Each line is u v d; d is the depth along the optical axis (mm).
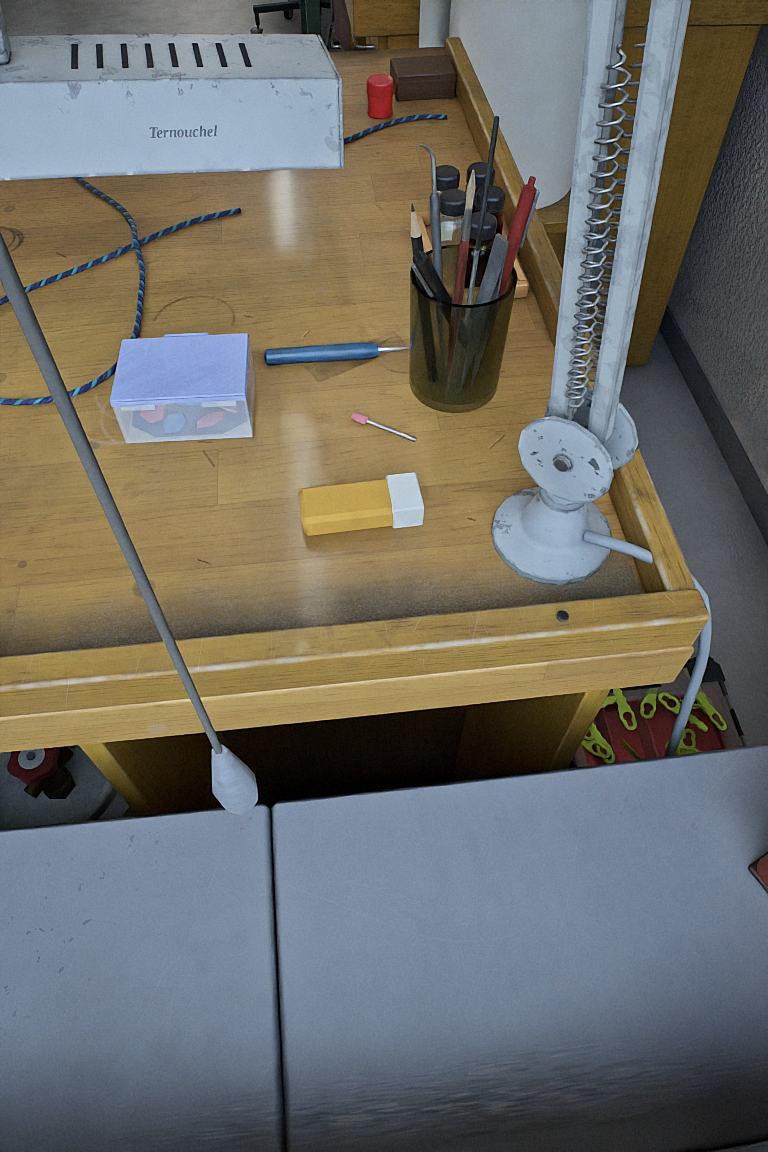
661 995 398
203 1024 392
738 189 1660
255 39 536
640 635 406
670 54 251
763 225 1584
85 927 418
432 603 443
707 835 445
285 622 436
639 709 1229
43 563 460
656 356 2042
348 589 448
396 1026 391
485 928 418
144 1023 392
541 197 1255
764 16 1346
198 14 3398
